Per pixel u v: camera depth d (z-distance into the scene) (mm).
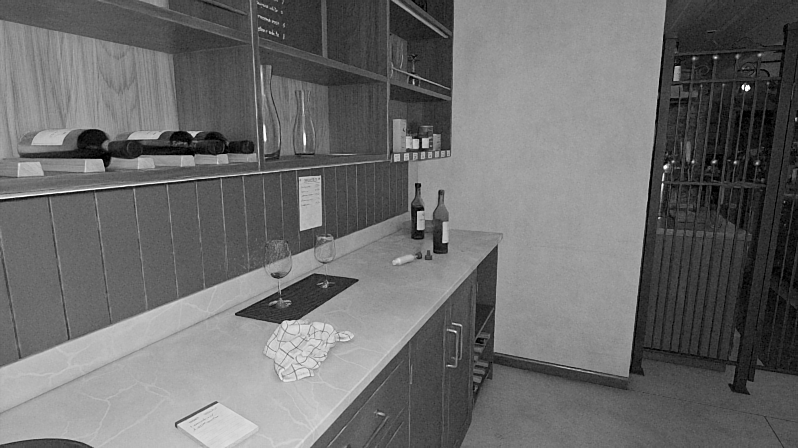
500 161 2617
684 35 5027
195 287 1246
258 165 1066
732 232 2584
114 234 1017
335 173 1899
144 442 750
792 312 3623
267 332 1192
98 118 967
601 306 2513
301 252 1703
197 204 1233
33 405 853
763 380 2598
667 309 2773
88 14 765
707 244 2624
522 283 2683
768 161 2278
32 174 633
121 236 1033
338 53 1754
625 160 2340
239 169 1008
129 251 1054
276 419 816
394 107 2412
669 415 2276
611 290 2477
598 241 2463
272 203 1528
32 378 872
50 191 667
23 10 735
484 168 2664
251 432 771
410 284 1594
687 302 2540
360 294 1490
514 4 2441
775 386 2532
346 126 1794
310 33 1641
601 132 2366
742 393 2462
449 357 1623
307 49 1632
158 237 1125
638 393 2480
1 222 813
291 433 777
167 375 970
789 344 3050
